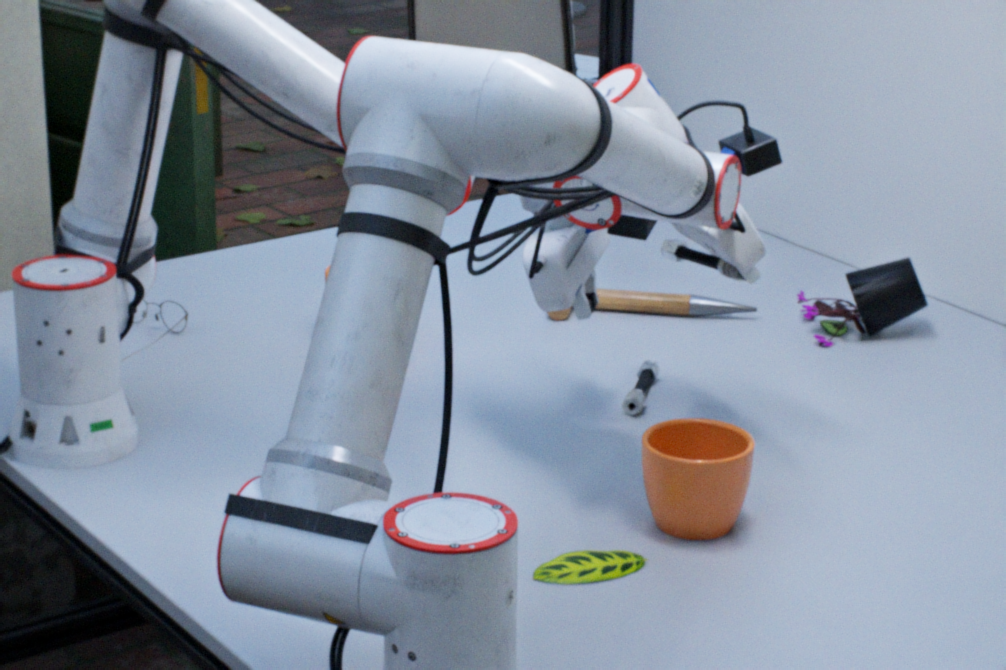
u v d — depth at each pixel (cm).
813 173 322.4
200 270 314.4
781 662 209.1
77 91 353.4
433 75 197.2
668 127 242.8
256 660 208.3
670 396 271.6
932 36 297.4
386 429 196.1
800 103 321.8
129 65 249.3
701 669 207.7
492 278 312.6
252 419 263.3
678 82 344.2
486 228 334.3
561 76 196.9
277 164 624.4
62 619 321.6
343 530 188.7
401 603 186.2
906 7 300.3
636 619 216.9
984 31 289.5
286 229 568.3
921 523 238.3
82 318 245.2
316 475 191.3
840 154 316.9
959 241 300.7
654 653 210.5
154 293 305.0
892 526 237.5
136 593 231.2
